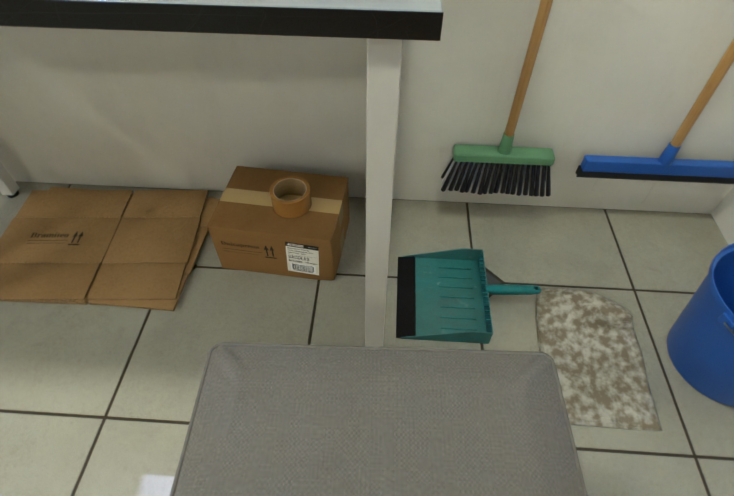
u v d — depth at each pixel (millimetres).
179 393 1017
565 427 537
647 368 1056
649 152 1216
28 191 1418
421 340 1100
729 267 1011
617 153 1225
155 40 1071
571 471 505
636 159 1180
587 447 948
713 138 1172
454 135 1215
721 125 1143
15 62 1136
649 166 1177
